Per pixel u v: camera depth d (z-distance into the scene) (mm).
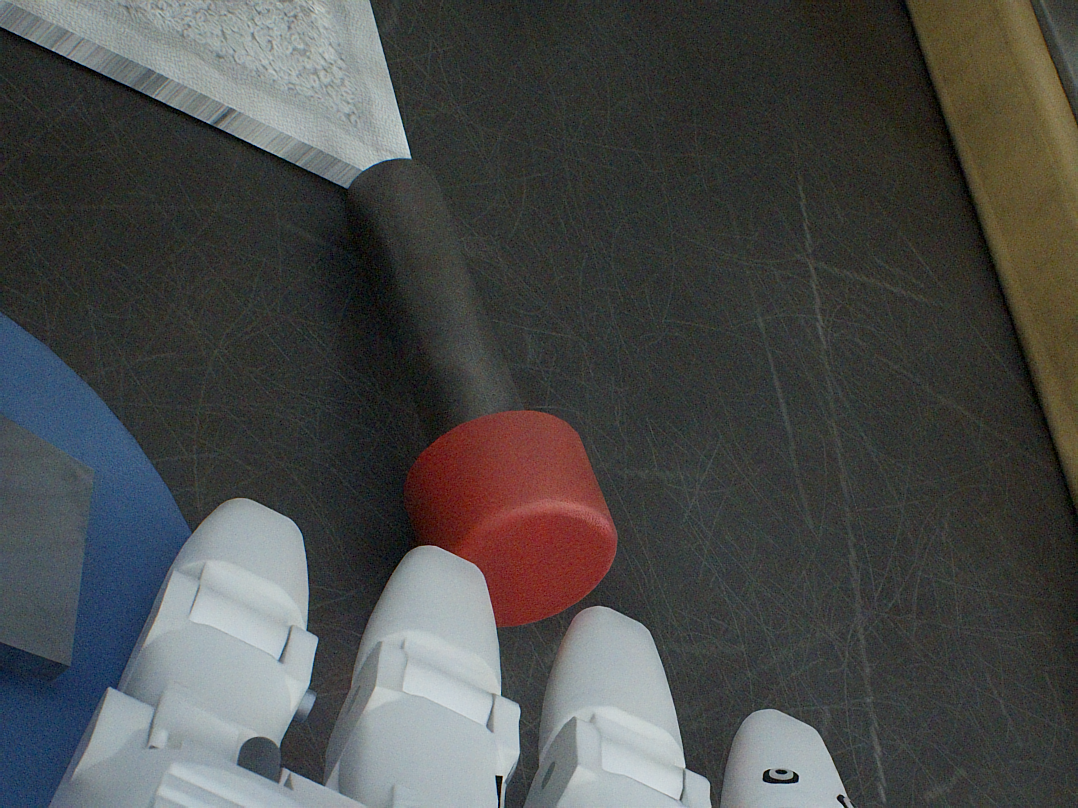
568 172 445
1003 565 491
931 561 470
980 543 488
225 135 376
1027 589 493
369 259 376
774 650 415
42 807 240
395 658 253
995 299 554
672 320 445
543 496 341
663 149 476
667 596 400
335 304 375
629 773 261
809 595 432
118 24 362
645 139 473
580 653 285
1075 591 508
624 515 403
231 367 349
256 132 377
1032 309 547
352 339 373
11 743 241
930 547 472
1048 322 543
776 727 292
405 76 422
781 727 293
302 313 368
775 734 290
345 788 238
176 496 328
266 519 269
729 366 452
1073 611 503
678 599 402
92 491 268
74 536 252
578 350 418
